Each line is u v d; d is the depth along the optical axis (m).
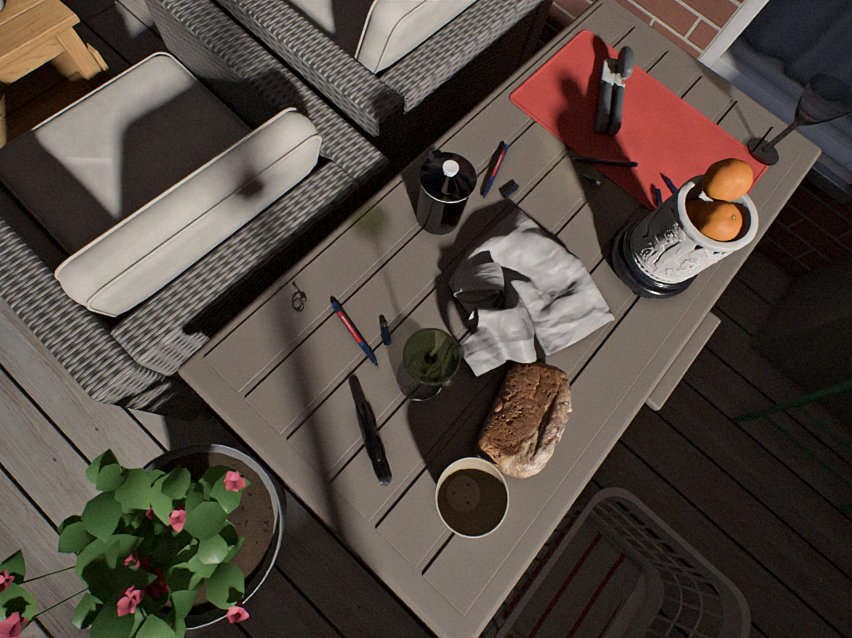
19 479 1.120
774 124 0.965
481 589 0.642
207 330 0.829
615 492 0.992
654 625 1.167
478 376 0.733
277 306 0.734
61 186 0.988
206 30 0.948
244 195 0.733
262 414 0.682
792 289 1.472
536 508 0.682
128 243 0.655
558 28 1.470
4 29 1.057
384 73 0.966
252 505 0.901
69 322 0.744
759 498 1.293
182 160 1.036
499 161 0.848
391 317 0.748
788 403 1.182
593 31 0.988
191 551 0.711
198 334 0.814
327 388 0.706
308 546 1.140
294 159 0.764
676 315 0.802
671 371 0.789
